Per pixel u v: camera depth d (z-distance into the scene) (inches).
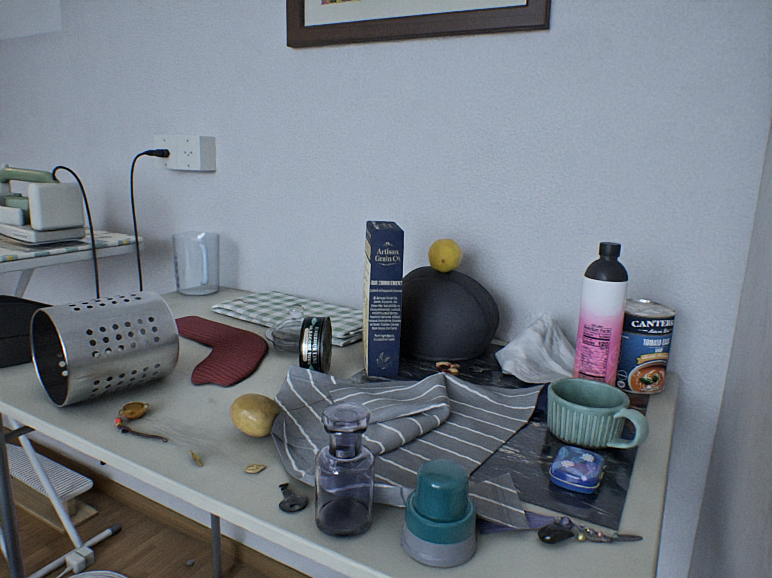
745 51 29.08
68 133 58.79
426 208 39.86
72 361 24.37
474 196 37.94
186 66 48.76
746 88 29.36
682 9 30.13
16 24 60.05
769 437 16.29
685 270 32.40
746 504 18.23
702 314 32.36
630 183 33.02
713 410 32.97
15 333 30.54
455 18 35.38
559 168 34.88
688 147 31.20
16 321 30.47
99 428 24.33
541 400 27.29
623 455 23.51
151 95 51.55
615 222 33.82
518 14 33.46
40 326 27.20
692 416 33.60
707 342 32.49
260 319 39.52
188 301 45.19
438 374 28.88
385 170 40.93
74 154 58.90
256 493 20.15
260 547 55.42
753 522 16.52
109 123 55.20
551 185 35.30
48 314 24.86
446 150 38.34
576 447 24.07
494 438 24.46
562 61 33.65
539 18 32.93
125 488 65.07
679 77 30.79
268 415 23.49
